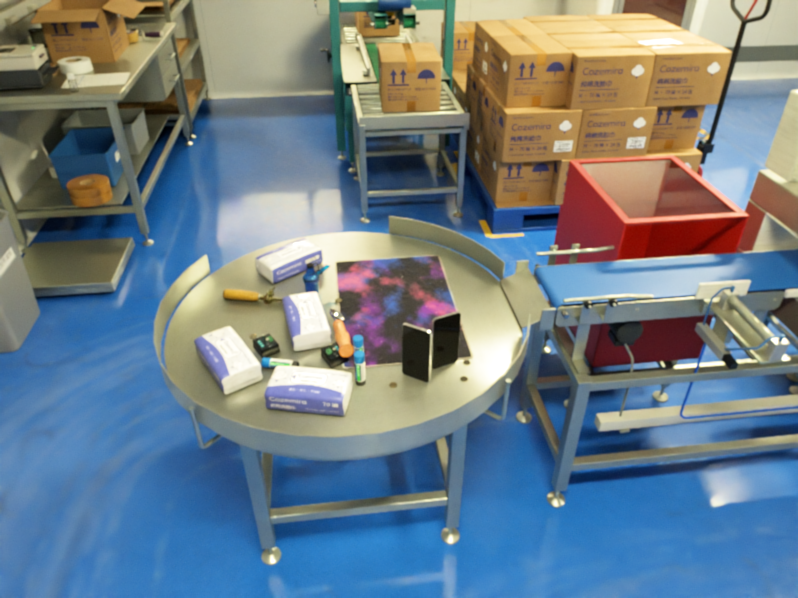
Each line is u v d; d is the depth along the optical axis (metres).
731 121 5.176
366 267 2.007
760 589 1.844
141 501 2.091
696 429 2.363
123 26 3.670
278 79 5.637
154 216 3.764
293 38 5.458
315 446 1.354
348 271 1.987
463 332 1.732
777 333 2.847
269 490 1.873
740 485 2.152
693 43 3.320
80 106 3.024
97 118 4.042
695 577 1.874
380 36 5.005
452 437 1.697
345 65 4.263
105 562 1.909
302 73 5.634
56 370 2.626
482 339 1.710
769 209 1.926
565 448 1.923
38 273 3.094
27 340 2.789
